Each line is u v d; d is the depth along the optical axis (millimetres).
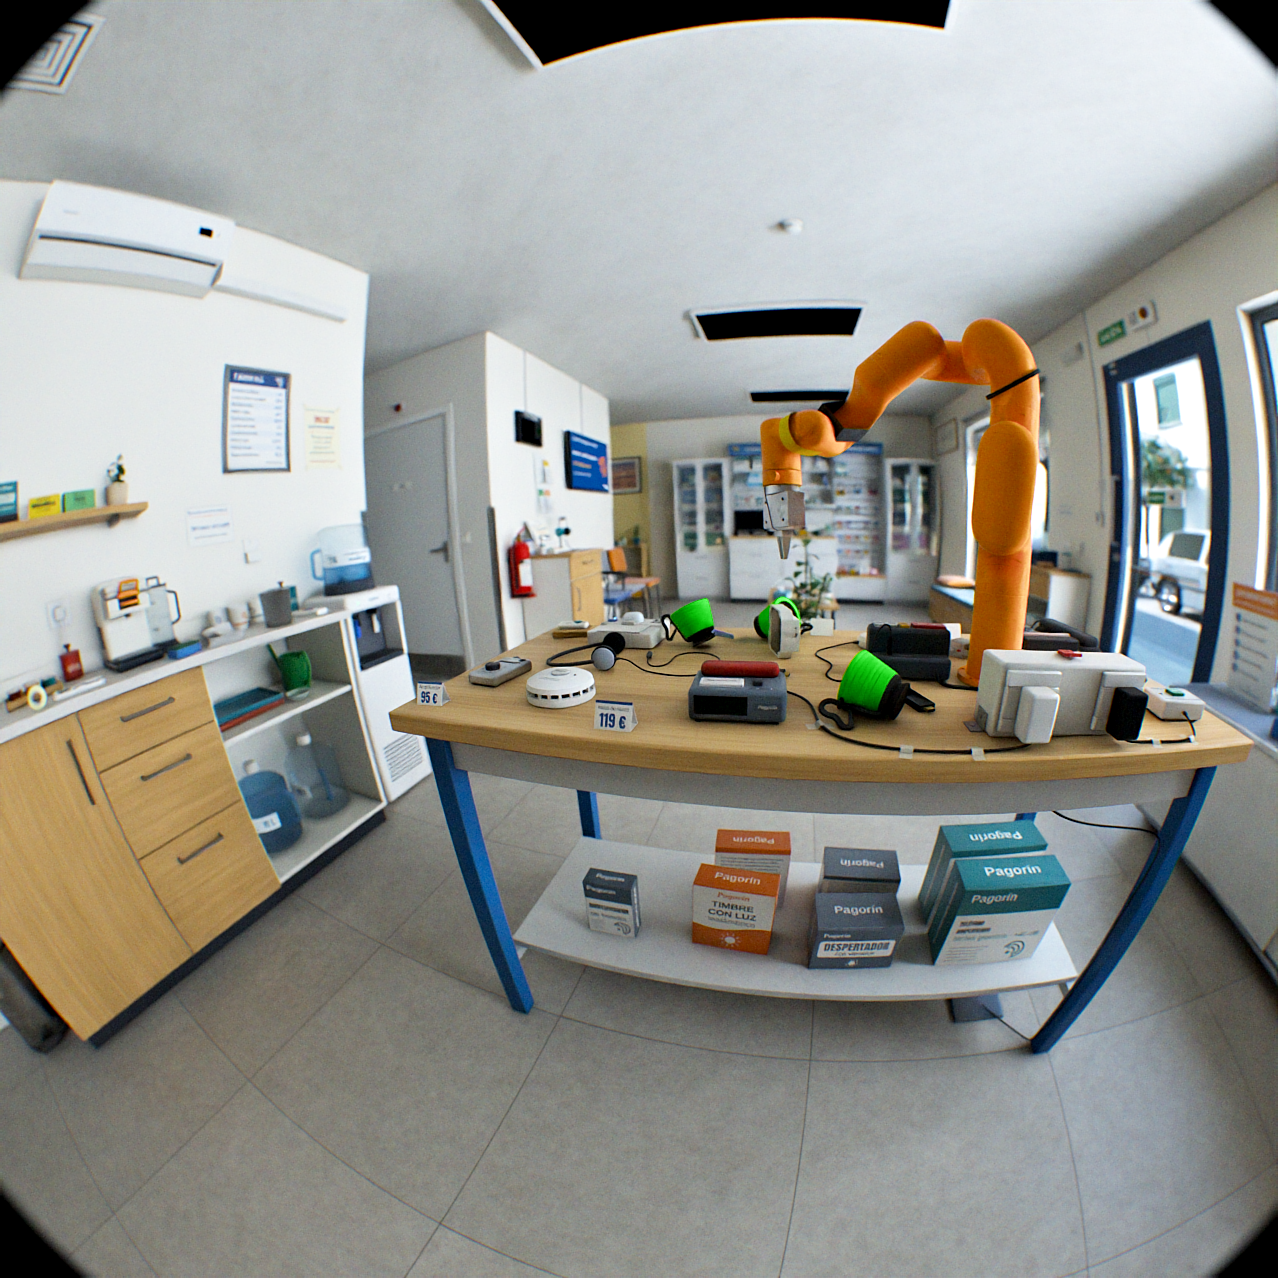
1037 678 450
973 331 513
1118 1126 276
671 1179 502
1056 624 740
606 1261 326
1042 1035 569
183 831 825
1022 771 439
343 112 634
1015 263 1486
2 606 470
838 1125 570
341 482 1867
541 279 2168
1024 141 663
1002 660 480
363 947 1052
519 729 621
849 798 563
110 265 483
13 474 445
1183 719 413
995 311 2089
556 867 1487
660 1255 340
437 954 1075
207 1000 687
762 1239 354
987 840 800
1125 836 1124
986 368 537
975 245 1457
